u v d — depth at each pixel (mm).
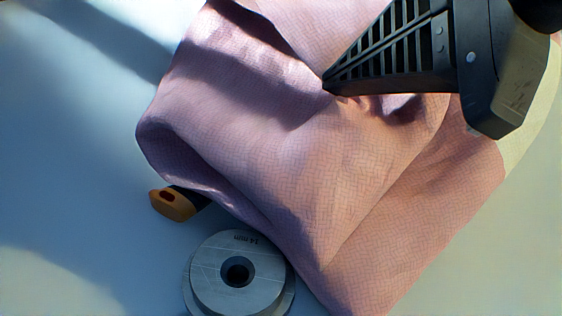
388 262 756
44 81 839
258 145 724
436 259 794
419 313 779
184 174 779
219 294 755
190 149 788
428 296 784
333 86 734
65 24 858
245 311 752
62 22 858
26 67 844
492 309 782
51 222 798
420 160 796
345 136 722
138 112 831
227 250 767
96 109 831
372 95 761
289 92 786
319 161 715
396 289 761
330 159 717
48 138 822
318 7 771
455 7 656
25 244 792
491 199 811
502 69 624
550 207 810
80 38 853
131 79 841
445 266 792
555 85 811
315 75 751
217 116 751
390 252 757
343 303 757
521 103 636
